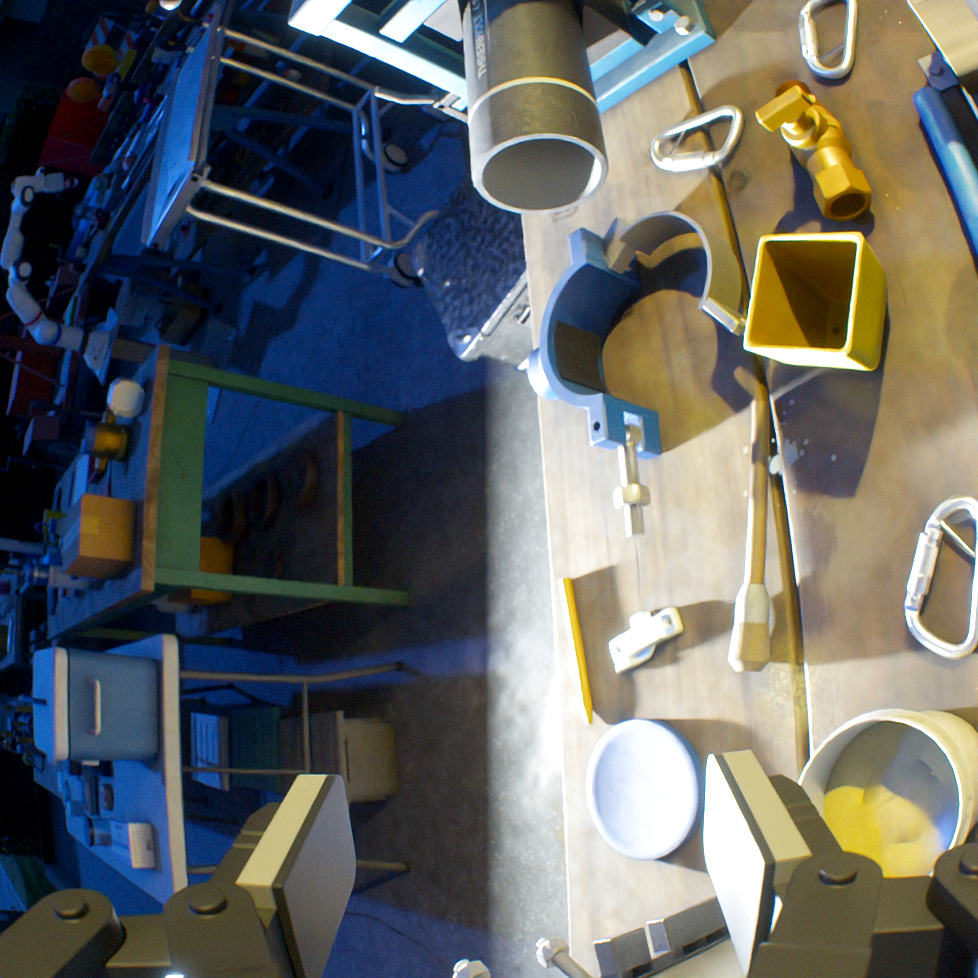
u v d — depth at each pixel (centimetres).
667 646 66.8
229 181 343.6
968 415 48.0
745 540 62.2
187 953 7.6
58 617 275.0
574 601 75.6
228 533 276.2
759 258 53.7
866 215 55.6
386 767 227.6
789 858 8.9
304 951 9.8
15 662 390.9
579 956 68.0
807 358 52.1
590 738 71.9
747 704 59.7
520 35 65.0
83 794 232.4
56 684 165.5
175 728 179.8
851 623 53.7
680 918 47.8
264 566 256.3
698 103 71.8
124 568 196.7
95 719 166.9
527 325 169.5
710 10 69.8
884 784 43.8
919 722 39.9
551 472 80.9
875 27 54.1
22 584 377.1
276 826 11.0
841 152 53.9
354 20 71.9
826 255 52.1
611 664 71.4
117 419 226.9
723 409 65.4
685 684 64.7
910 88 51.8
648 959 44.4
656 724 64.9
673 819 61.9
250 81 360.8
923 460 50.7
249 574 272.6
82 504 185.6
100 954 7.7
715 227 67.9
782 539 59.7
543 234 86.6
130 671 178.7
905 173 52.7
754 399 63.1
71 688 167.7
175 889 167.7
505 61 64.6
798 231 60.9
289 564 248.6
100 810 227.6
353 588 225.1
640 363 73.4
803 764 55.1
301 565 242.1
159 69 301.5
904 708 49.1
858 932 6.9
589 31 71.7
